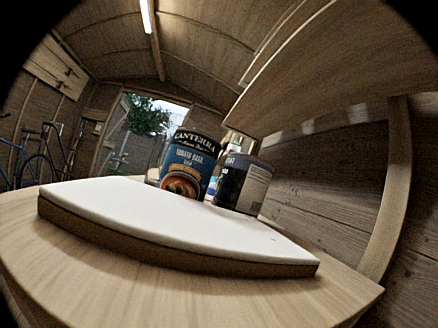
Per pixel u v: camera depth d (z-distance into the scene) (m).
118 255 0.058
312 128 0.405
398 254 0.123
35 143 0.594
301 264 0.102
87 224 0.050
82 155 1.562
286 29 0.243
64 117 1.004
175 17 0.552
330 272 0.133
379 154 0.190
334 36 0.092
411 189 0.114
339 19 0.057
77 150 1.505
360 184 0.227
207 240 0.081
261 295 0.071
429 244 0.073
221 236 0.096
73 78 0.735
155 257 0.065
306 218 0.349
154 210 0.094
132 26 0.561
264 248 0.100
